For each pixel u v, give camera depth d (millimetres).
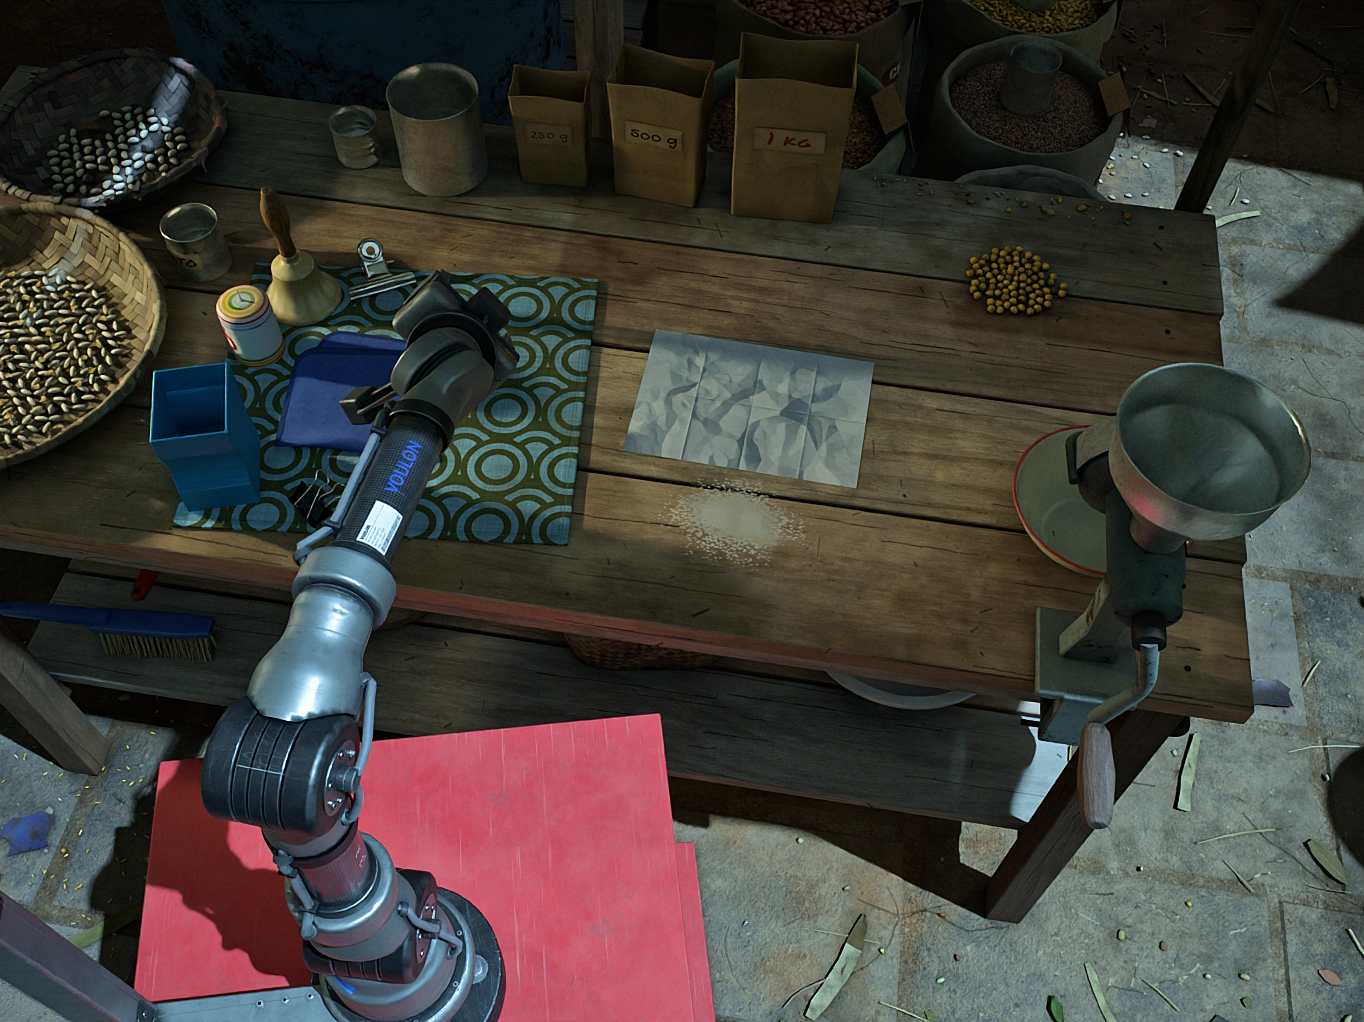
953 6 2174
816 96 1367
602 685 1793
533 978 1224
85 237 1438
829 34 1863
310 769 743
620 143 1472
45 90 1560
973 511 1297
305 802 743
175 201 1510
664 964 1235
